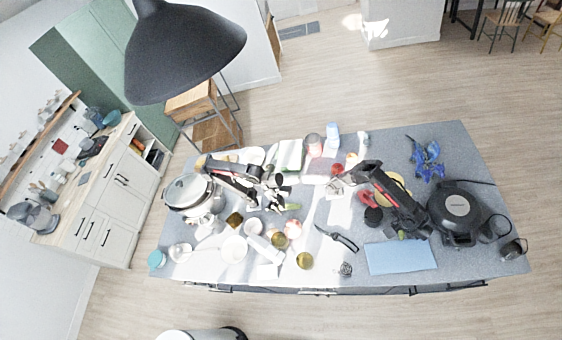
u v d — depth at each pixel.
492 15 2.482
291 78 3.584
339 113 2.810
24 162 1.697
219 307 1.866
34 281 1.760
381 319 1.490
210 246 1.219
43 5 1.942
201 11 0.483
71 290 2.105
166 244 1.309
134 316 2.010
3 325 1.410
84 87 2.311
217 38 0.479
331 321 1.579
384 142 1.284
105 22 2.256
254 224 1.215
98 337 1.960
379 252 0.950
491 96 2.280
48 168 2.064
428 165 1.015
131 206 2.465
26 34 1.807
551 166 1.639
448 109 2.360
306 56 3.872
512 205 1.608
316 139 1.281
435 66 2.824
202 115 3.708
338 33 4.075
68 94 2.327
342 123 2.696
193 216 1.242
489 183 0.958
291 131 2.867
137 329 1.924
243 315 1.776
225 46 0.485
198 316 1.864
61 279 2.028
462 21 3.302
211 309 1.873
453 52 2.894
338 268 0.971
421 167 1.025
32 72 1.912
